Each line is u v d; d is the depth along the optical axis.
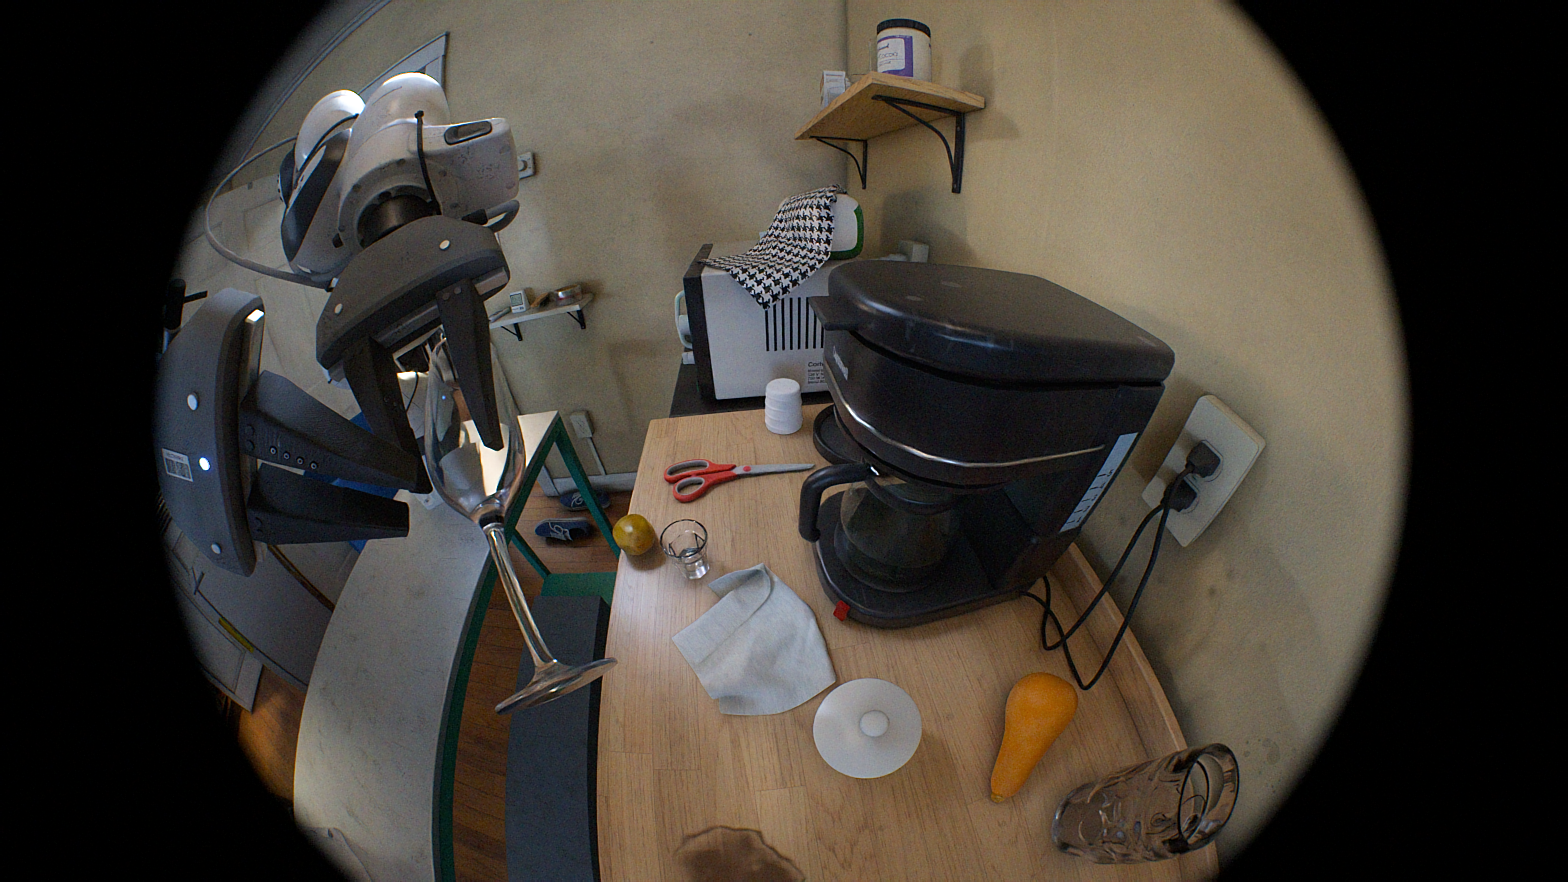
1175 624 0.188
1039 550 0.258
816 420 0.575
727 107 0.813
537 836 0.346
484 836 0.358
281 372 0.510
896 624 0.306
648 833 0.156
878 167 0.763
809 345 0.639
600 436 1.466
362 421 0.901
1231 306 0.133
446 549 0.419
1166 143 0.134
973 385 0.155
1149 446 0.247
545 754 0.539
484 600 0.389
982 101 0.346
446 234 0.115
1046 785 0.159
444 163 0.114
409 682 0.233
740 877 0.130
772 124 0.865
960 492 0.199
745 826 0.170
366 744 0.128
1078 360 0.142
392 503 0.103
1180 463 0.190
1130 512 0.271
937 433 0.177
